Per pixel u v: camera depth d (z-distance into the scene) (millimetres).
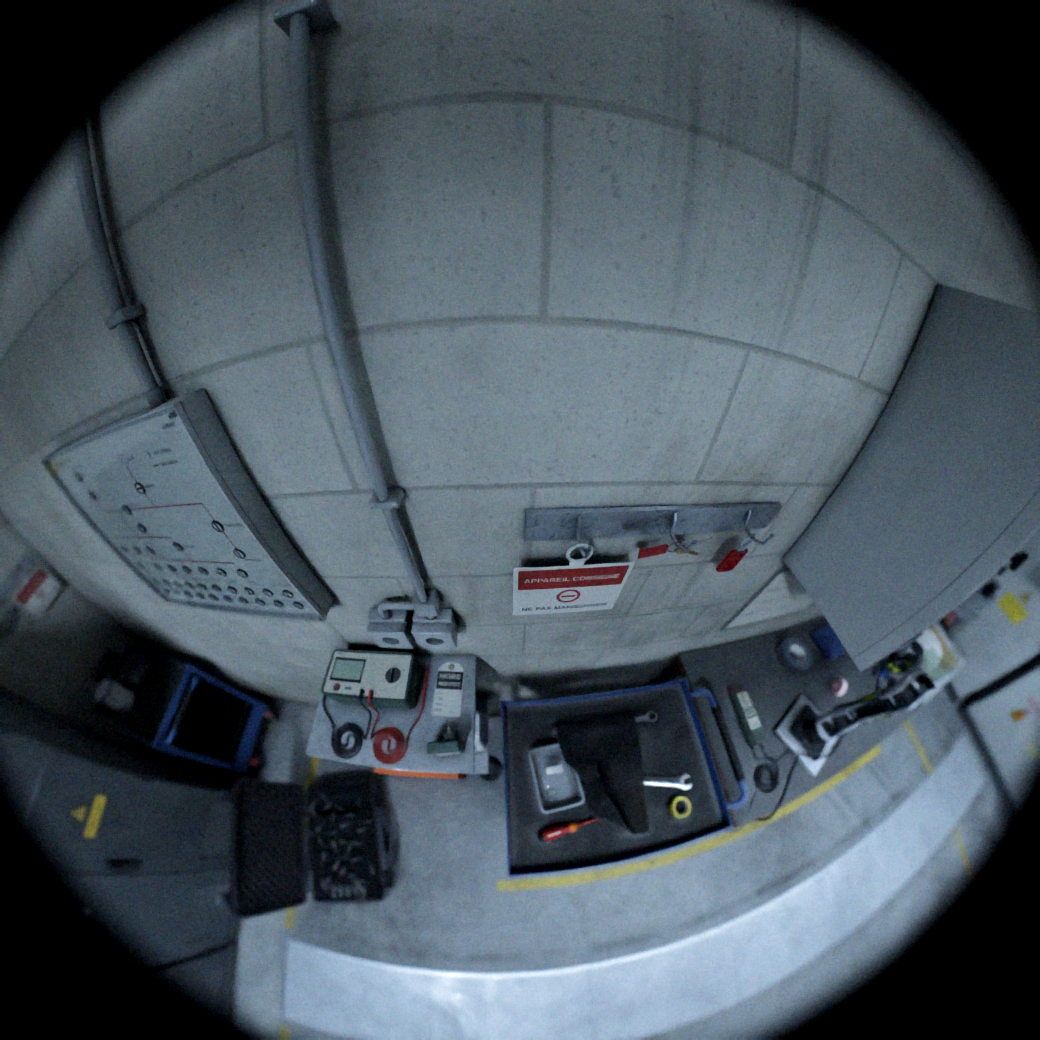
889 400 271
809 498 419
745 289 213
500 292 227
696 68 77
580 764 605
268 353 237
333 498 373
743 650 869
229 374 242
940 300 140
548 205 177
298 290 203
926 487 226
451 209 176
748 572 570
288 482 349
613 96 108
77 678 514
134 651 742
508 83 104
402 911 658
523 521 421
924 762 656
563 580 454
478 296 228
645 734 678
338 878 676
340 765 1159
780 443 340
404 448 330
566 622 648
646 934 554
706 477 379
